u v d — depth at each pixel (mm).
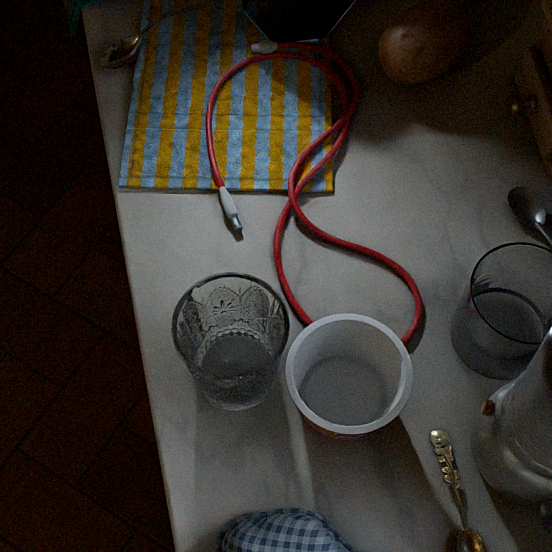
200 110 763
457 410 632
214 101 763
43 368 1604
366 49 801
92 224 1754
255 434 625
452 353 654
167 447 621
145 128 754
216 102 767
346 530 592
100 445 1532
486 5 827
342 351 648
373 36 809
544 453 511
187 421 630
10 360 1612
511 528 591
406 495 603
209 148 735
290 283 684
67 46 1987
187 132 752
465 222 710
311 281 685
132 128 754
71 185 1803
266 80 779
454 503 600
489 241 701
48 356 1615
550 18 686
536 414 485
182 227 710
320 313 671
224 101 768
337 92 777
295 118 758
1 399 1575
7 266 1709
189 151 742
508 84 780
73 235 1742
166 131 752
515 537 588
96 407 1566
